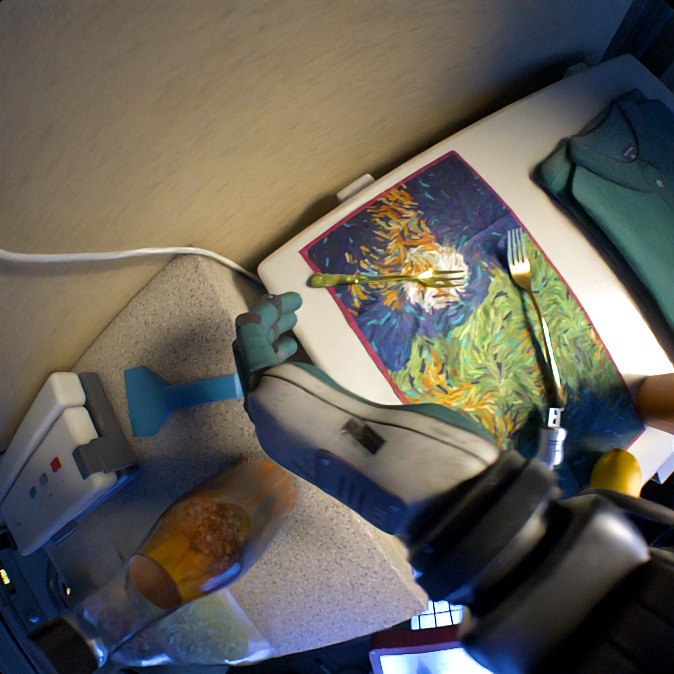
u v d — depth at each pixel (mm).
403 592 229
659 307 210
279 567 255
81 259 196
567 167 251
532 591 56
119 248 249
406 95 280
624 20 453
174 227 277
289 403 114
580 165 244
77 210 183
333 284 295
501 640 52
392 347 283
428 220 286
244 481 203
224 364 284
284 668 1060
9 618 415
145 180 208
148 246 274
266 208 342
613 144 239
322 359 296
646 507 62
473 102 343
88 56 98
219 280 319
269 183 306
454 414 101
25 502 257
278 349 208
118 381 313
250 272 451
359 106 266
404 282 285
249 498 188
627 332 233
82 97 117
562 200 252
